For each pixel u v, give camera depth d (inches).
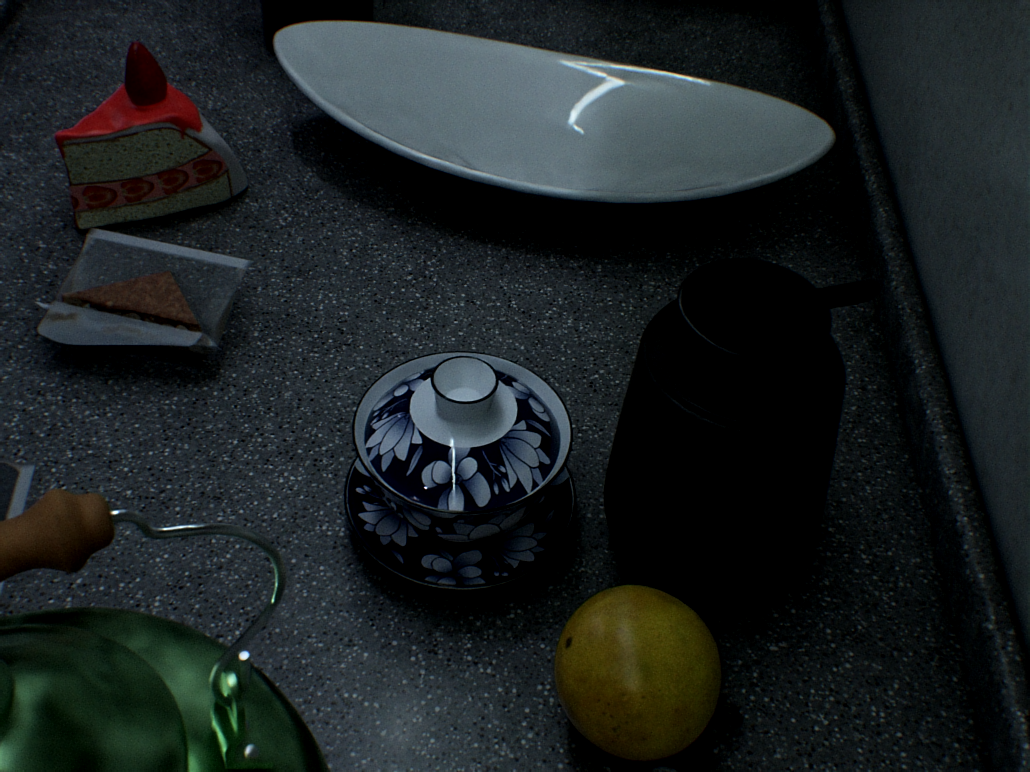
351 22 32.67
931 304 27.03
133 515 11.65
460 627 22.26
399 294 28.72
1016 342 22.30
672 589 22.27
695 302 20.38
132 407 25.76
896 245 28.63
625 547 22.55
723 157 30.55
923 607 23.06
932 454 24.42
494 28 37.79
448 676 21.53
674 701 18.96
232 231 30.10
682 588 22.09
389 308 28.35
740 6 39.54
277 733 14.95
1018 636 21.05
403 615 22.39
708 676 19.36
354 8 35.11
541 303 28.73
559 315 28.46
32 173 31.40
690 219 31.32
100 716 12.94
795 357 19.58
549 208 31.37
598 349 27.70
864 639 22.49
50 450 24.81
